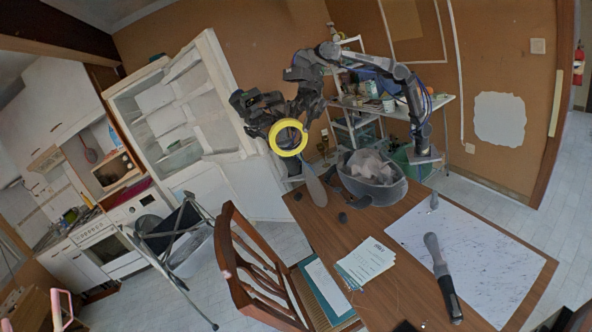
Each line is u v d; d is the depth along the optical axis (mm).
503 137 1052
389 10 1428
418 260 472
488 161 1239
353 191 773
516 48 731
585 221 630
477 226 463
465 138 1376
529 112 814
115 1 1112
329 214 763
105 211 1490
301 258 1504
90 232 1479
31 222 1392
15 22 396
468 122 1291
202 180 1736
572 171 920
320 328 650
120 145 1522
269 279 715
